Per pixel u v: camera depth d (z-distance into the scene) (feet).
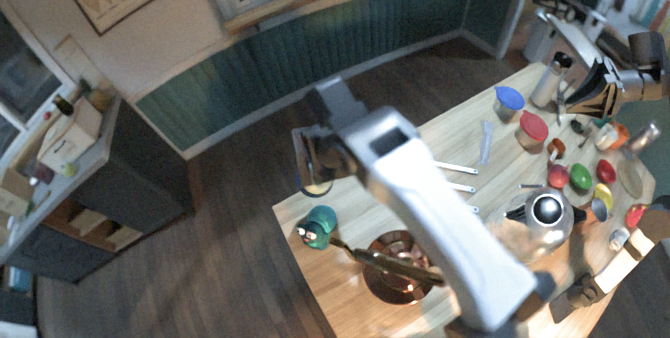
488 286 0.503
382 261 1.049
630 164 1.823
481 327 0.492
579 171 1.927
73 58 2.699
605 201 1.689
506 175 2.124
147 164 4.242
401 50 7.468
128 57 3.538
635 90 0.636
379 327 1.621
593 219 1.435
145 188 3.948
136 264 4.864
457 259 0.558
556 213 1.112
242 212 5.370
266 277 4.546
